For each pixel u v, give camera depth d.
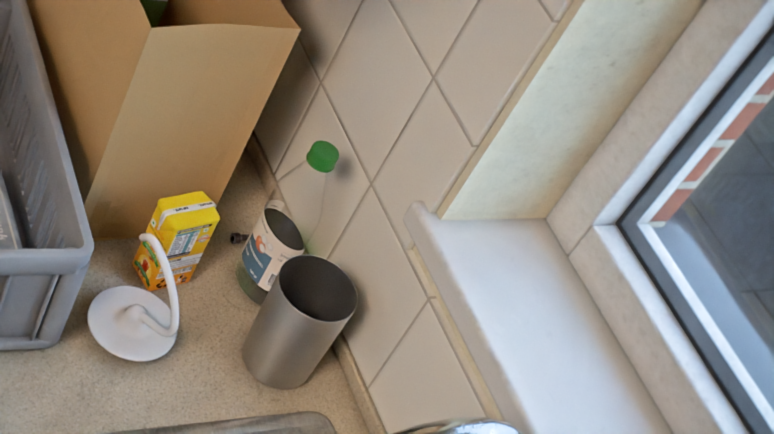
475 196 1.238
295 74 1.477
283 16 1.274
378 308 1.331
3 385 1.219
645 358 1.188
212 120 1.317
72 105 1.343
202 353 1.332
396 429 1.305
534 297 1.222
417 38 1.265
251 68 1.278
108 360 1.283
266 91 1.309
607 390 1.171
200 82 1.269
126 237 1.402
